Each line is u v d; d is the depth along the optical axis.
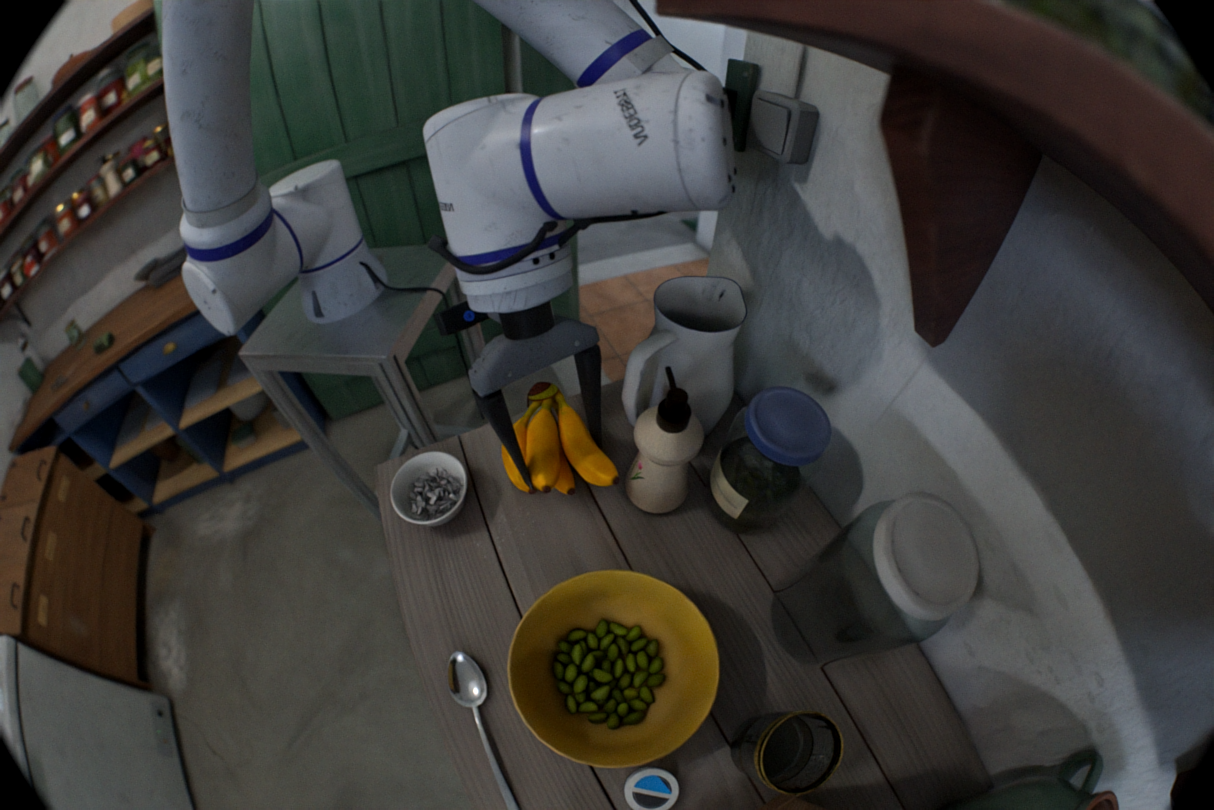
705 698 0.297
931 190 0.115
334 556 1.255
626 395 0.422
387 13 0.630
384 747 0.876
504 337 0.369
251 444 1.425
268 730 0.813
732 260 0.507
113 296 0.871
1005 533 0.248
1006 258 0.195
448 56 0.810
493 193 0.258
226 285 0.421
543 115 0.219
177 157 0.246
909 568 0.230
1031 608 0.219
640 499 0.457
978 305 0.232
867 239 0.311
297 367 0.675
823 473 0.480
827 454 0.464
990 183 0.128
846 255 0.342
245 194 0.366
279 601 1.117
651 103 0.194
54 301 0.612
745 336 0.542
